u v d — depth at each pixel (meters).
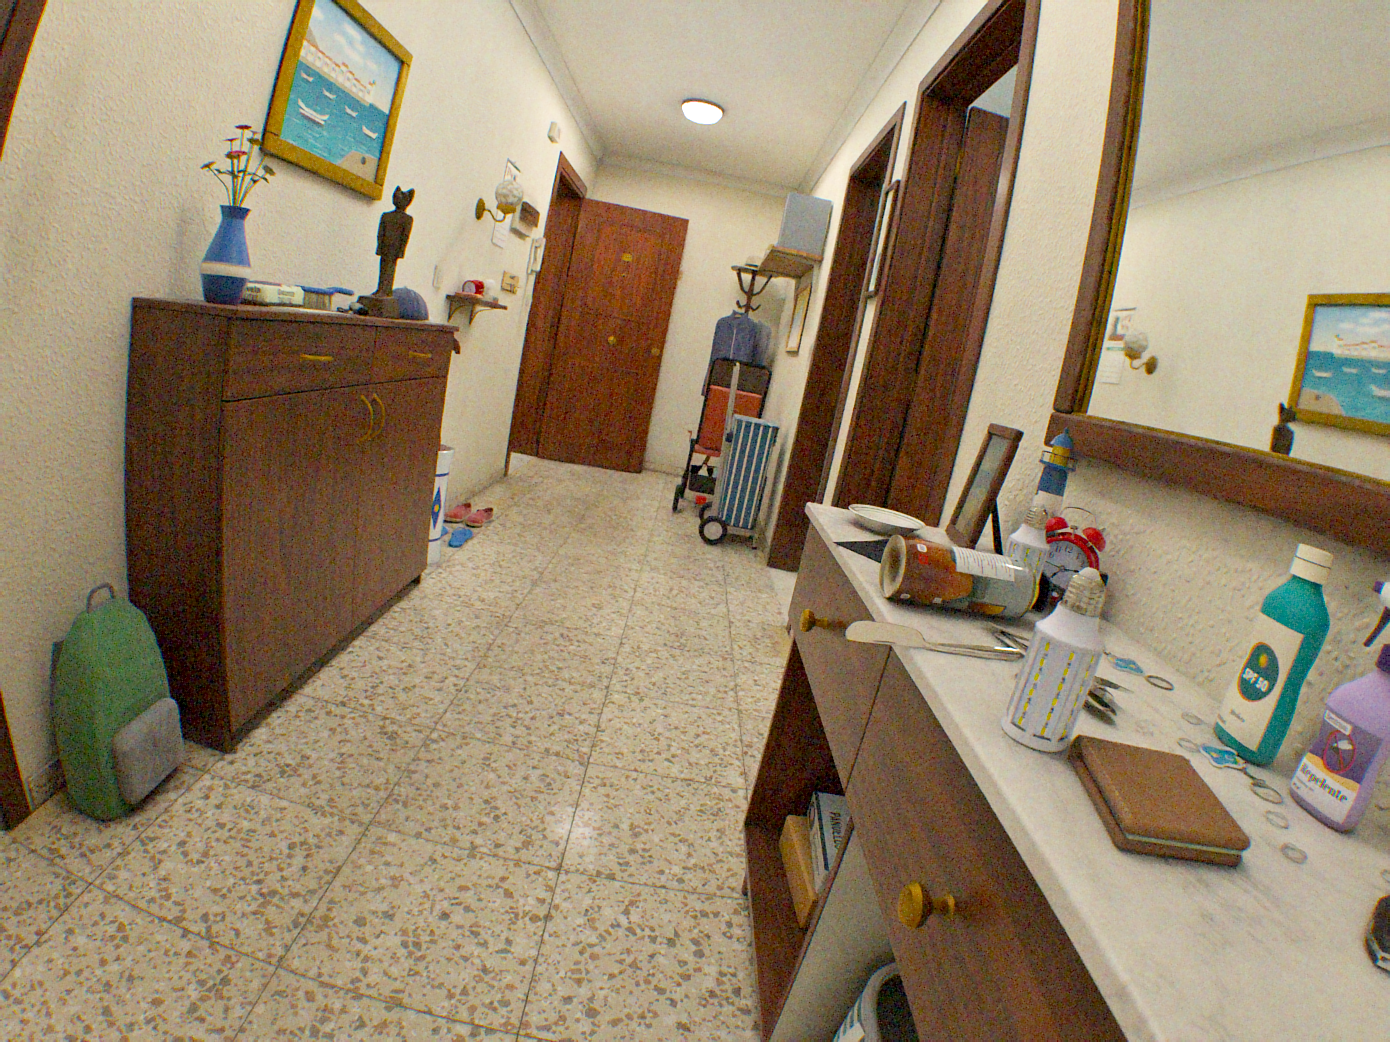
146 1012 0.677
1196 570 0.650
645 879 1.299
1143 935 0.254
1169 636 0.674
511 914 1.128
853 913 0.728
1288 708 0.426
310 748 1.426
